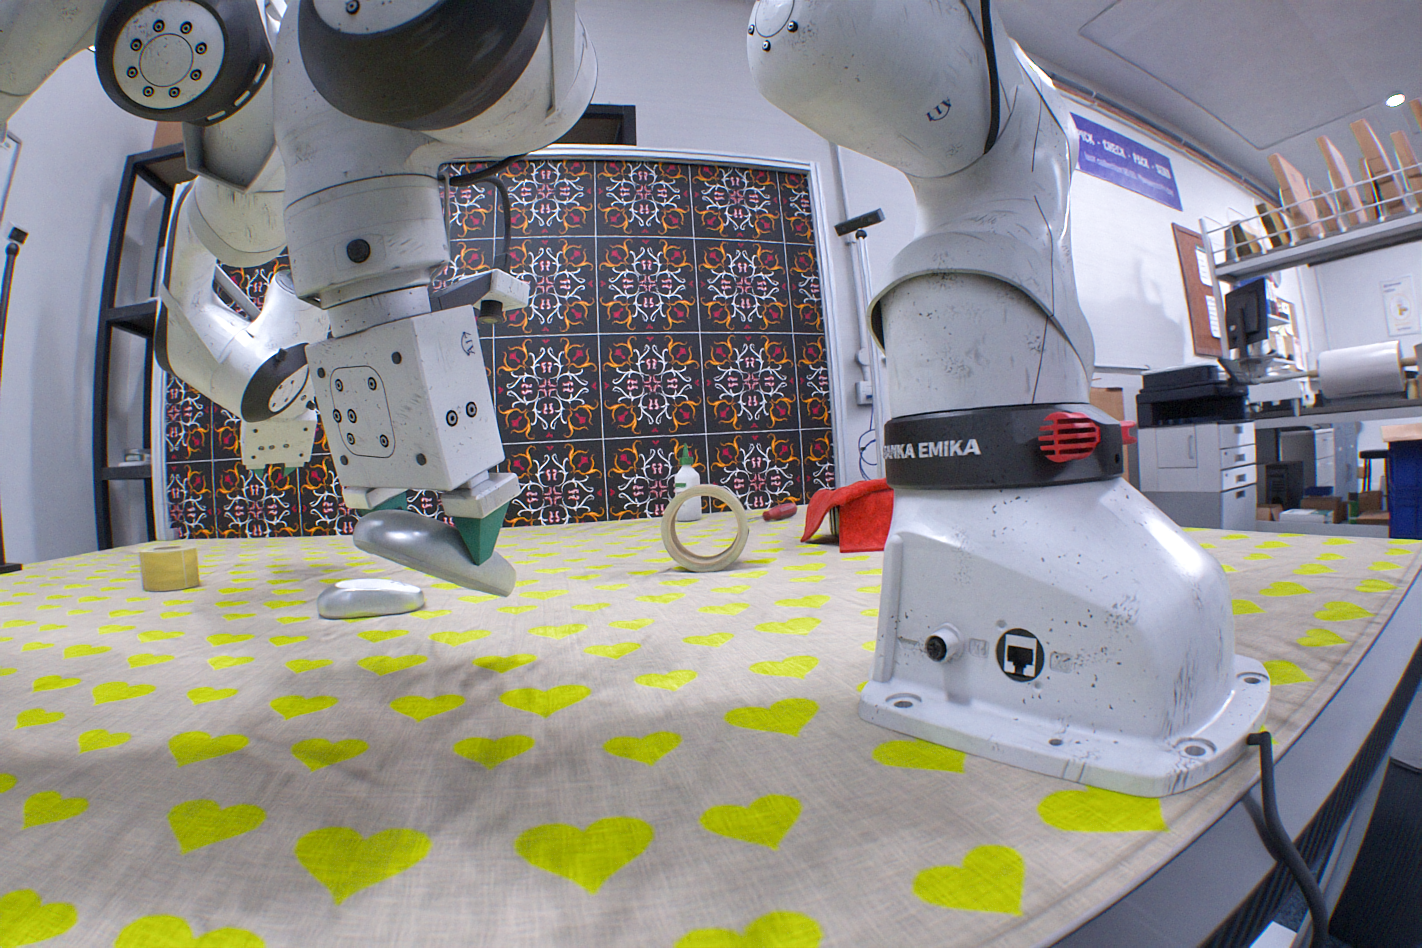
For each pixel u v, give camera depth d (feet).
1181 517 7.503
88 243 4.034
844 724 0.822
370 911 0.395
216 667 1.005
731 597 1.748
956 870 0.442
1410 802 0.984
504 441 4.309
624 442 4.531
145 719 0.684
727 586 1.910
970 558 0.766
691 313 4.698
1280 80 7.120
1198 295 9.784
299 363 1.772
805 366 4.923
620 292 4.564
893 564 0.872
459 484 0.928
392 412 0.905
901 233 7.673
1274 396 7.361
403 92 0.526
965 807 0.548
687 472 4.129
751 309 4.825
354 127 0.749
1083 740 0.580
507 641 1.360
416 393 0.869
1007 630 0.711
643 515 4.545
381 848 0.502
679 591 1.877
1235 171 11.151
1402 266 9.670
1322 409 6.450
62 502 3.783
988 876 0.421
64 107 3.103
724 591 1.838
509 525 4.294
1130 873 0.358
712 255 4.761
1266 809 0.344
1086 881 0.370
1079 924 0.329
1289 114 8.127
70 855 0.304
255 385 1.603
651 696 0.999
